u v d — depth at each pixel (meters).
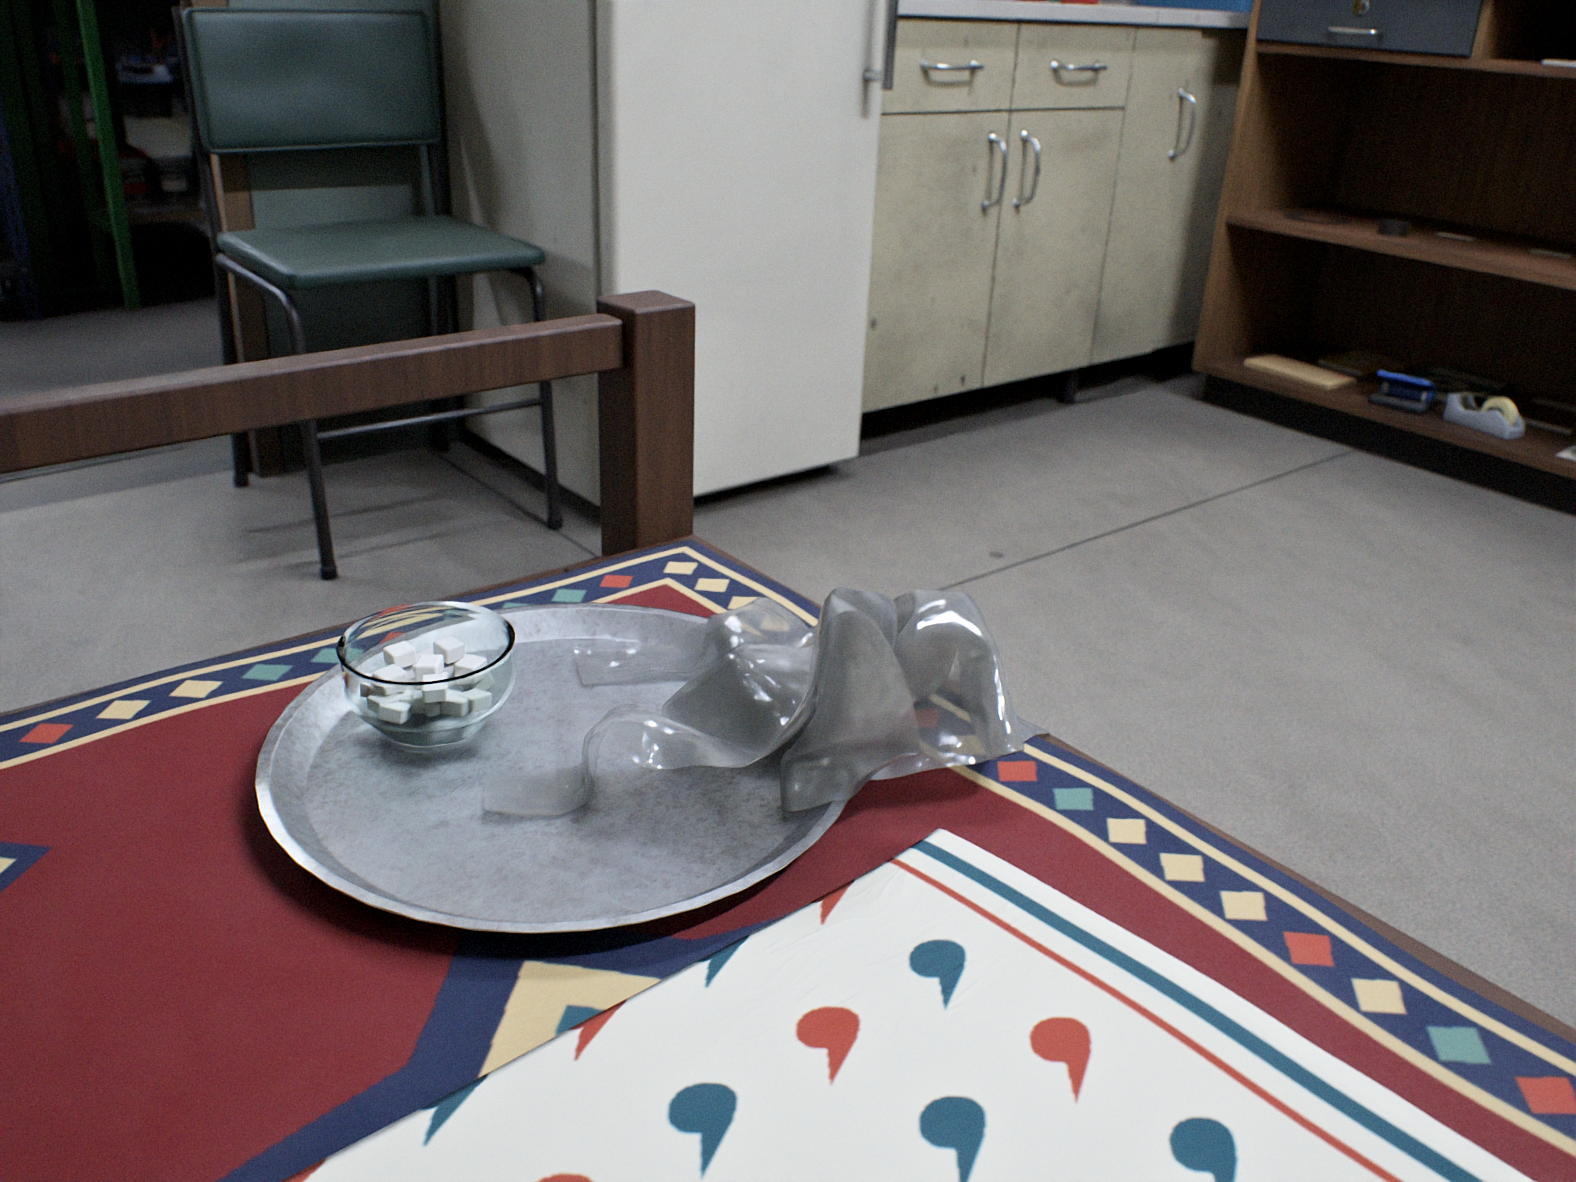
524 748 0.774
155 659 1.733
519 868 0.672
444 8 2.204
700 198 2.025
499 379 0.962
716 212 2.053
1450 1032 0.587
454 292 2.464
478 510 2.258
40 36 5.784
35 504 2.209
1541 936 1.315
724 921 0.649
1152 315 2.994
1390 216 2.925
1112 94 2.636
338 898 0.652
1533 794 1.558
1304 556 2.213
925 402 2.951
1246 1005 0.598
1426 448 2.648
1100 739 1.641
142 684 0.828
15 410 0.765
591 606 0.913
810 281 2.226
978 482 2.483
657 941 0.633
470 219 2.315
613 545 1.115
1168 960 0.625
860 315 2.328
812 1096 0.543
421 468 2.438
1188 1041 0.577
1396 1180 0.510
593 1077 0.548
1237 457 2.684
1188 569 2.143
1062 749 0.801
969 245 2.533
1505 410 2.542
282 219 2.215
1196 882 0.684
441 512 2.243
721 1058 0.560
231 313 2.151
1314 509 2.424
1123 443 2.737
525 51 2.028
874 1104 0.540
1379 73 2.941
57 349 3.099
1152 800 0.753
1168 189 2.864
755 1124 0.528
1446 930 1.319
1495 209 2.816
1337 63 2.902
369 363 0.894
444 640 0.793
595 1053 0.561
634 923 0.615
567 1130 0.521
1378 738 1.667
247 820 0.708
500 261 1.971
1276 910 0.665
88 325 3.314
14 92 3.422
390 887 0.654
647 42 1.870
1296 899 0.673
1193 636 1.917
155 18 3.934
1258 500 2.455
